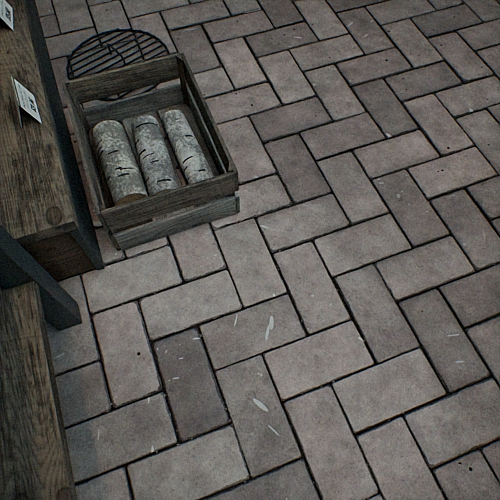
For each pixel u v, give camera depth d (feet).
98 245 3.339
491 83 4.265
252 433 2.818
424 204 3.623
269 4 4.815
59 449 2.055
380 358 3.038
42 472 2.011
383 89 4.225
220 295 3.249
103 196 3.436
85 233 2.965
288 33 4.597
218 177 3.065
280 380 2.968
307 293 3.261
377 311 3.193
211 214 3.426
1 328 2.322
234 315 3.179
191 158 3.546
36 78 3.223
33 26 3.905
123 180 3.387
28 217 2.675
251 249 3.427
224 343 3.084
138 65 3.584
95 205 2.954
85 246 2.937
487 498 2.652
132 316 3.173
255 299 3.235
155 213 3.141
